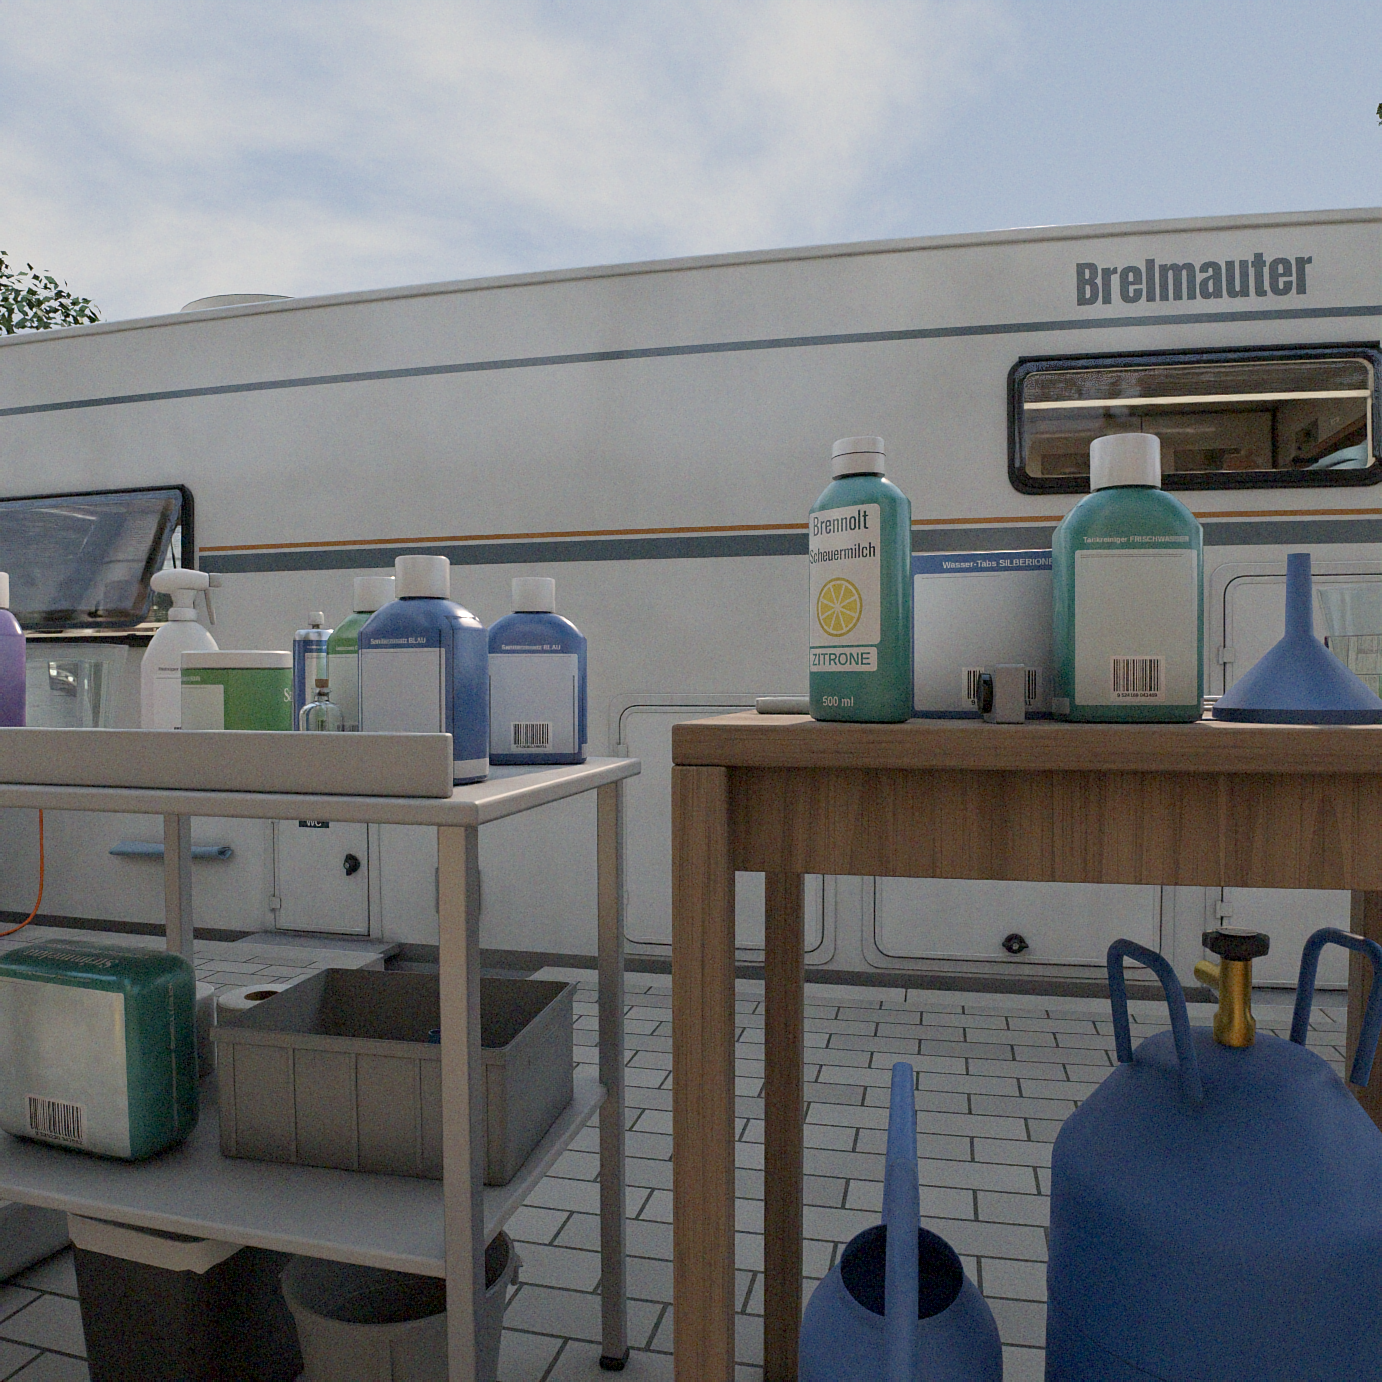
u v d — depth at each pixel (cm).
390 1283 114.9
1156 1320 77.4
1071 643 72.6
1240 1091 80.5
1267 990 264.2
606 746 304.4
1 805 88.6
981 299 279.2
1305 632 74.4
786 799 76.0
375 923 321.3
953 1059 220.1
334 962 296.6
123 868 343.3
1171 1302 76.6
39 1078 97.9
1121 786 70.8
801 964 115.2
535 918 310.0
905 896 284.6
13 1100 99.0
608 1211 119.2
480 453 312.3
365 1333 94.0
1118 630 71.6
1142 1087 85.8
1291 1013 245.3
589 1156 175.4
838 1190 163.1
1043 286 275.5
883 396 285.4
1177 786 70.0
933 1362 81.0
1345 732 64.8
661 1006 257.9
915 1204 85.0
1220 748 66.5
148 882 341.0
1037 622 79.7
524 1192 94.4
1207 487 266.0
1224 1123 79.5
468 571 313.6
